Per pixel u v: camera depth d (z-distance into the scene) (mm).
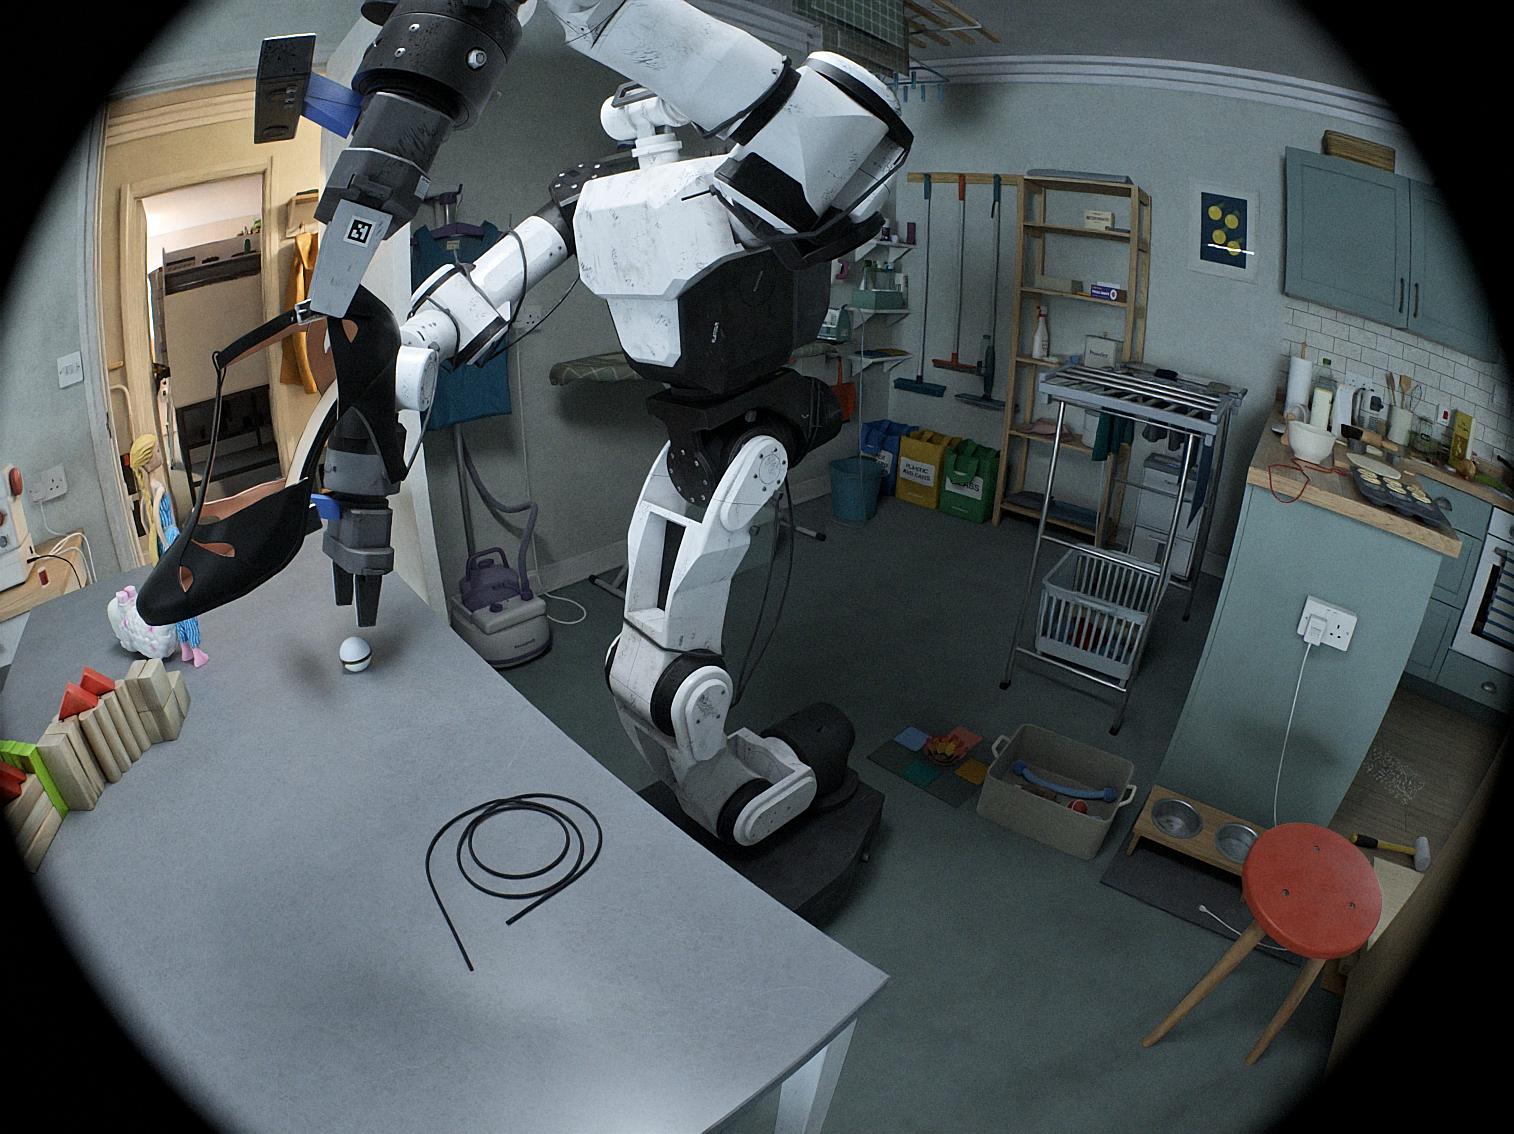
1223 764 1461
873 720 1982
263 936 361
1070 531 3389
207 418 5144
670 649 995
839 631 2460
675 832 518
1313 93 1727
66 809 396
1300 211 1872
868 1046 1026
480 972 378
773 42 2609
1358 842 1229
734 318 821
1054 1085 886
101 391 1293
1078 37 2230
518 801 535
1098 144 2670
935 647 2356
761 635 2432
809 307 924
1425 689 1765
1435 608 1662
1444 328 1528
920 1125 855
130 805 438
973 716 1985
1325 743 1231
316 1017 312
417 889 437
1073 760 1664
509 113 1967
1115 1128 764
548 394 2479
